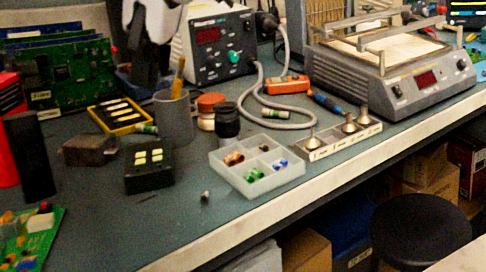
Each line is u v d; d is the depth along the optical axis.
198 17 1.027
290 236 1.380
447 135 1.992
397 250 1.174
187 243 0.642
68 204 0.706
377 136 0.914
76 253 0.622
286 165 0.798
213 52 1.066
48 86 0.917
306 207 0.828
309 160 0.817
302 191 0.766
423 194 1.381
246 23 1.106
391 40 1.158
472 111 1.186
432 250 1.180
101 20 1.121
